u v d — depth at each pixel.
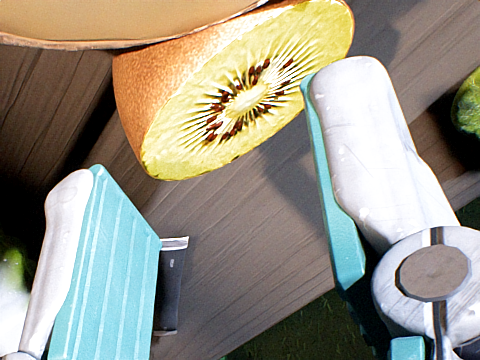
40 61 0.188
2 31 0.132
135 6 0.127
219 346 0.402
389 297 0.082
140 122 0.143
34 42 0.135
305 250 0.294
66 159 0.232
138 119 0.144
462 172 0.242
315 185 0.248
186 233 0.278
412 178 0.096
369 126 0.102
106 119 0.227
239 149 0.172
